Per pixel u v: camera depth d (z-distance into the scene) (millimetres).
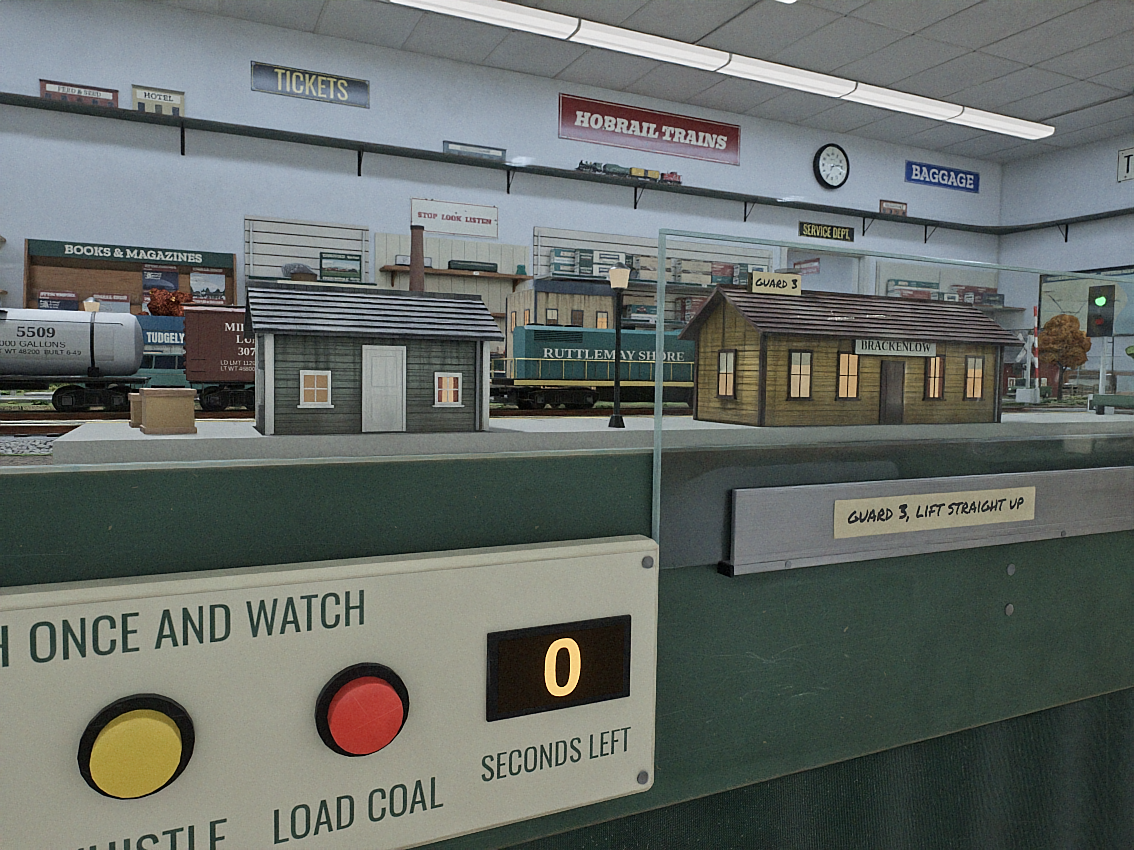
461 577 382
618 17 5263
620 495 443
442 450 432
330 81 5652
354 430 426
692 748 474
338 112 5691
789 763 507
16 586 320
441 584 378
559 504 427
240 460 362
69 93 4977
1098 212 7761
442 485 398
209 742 338
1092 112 6971
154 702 324
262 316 406
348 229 5754
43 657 310
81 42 5007
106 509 336
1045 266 8246
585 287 1286
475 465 405
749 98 6759
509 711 393
